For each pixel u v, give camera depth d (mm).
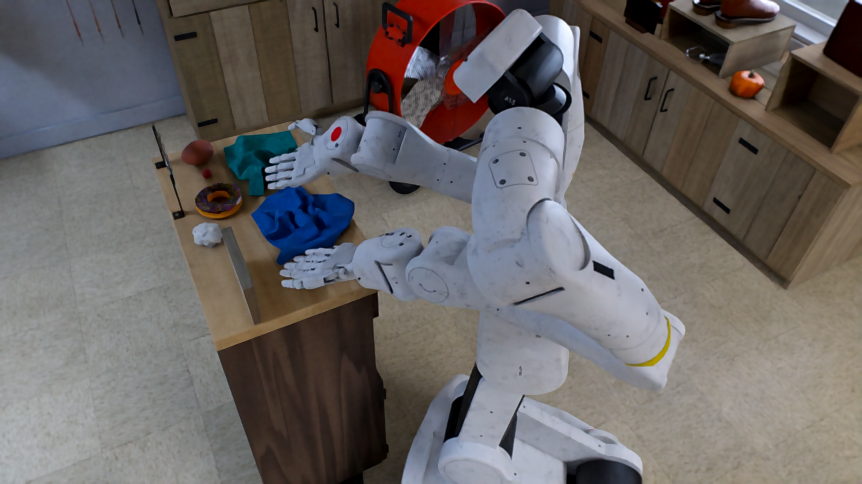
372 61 2714
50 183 2937
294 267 1161
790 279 2488
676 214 2843
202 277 1360
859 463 2041
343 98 3249
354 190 2929
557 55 848
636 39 2817
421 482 1658
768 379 2254
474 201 741
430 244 976
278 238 1441
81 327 2375
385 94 2723
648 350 797
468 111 2992
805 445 2082
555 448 1586
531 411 1526
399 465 2018
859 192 2241
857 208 2329
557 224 705
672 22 2777
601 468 1535
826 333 2397
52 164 3032
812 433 2112
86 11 2828
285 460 1669
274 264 1388
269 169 1339
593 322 744
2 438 2065
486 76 802
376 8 3013
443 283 932
